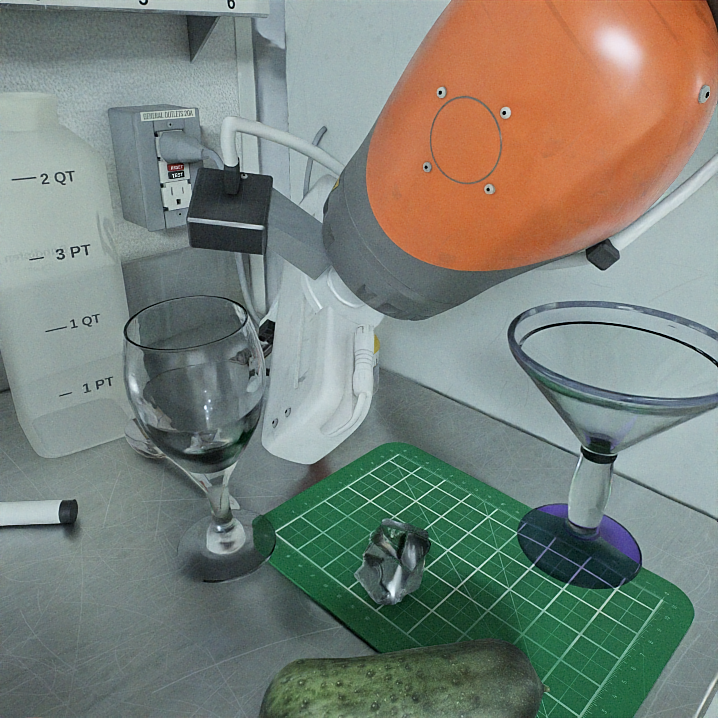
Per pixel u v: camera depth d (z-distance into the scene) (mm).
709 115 251
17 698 362
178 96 704
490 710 312
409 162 290
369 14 656
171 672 377
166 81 689
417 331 748
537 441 597
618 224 290
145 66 667
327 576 441
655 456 591
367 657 332
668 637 403
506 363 675
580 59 230
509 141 253
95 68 633
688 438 565
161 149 643
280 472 547
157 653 389
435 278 326
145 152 636
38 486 525
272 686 321
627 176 251
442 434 604
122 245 713
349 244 339
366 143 327
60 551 461
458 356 717
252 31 770
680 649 399
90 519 491
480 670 321
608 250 324
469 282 328
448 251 306
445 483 534
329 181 441
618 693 369
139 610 417
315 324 394
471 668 323
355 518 494
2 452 565
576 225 277
